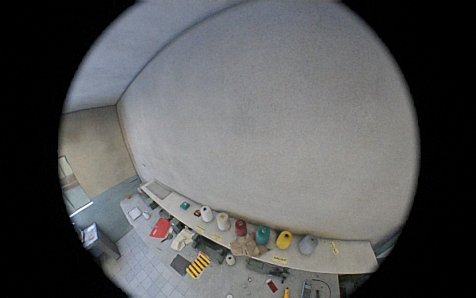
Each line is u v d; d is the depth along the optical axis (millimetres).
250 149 528
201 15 306
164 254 851
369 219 351
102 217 1110
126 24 192
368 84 213
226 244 611
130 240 1404
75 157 762
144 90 738
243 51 359
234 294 549
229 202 765
